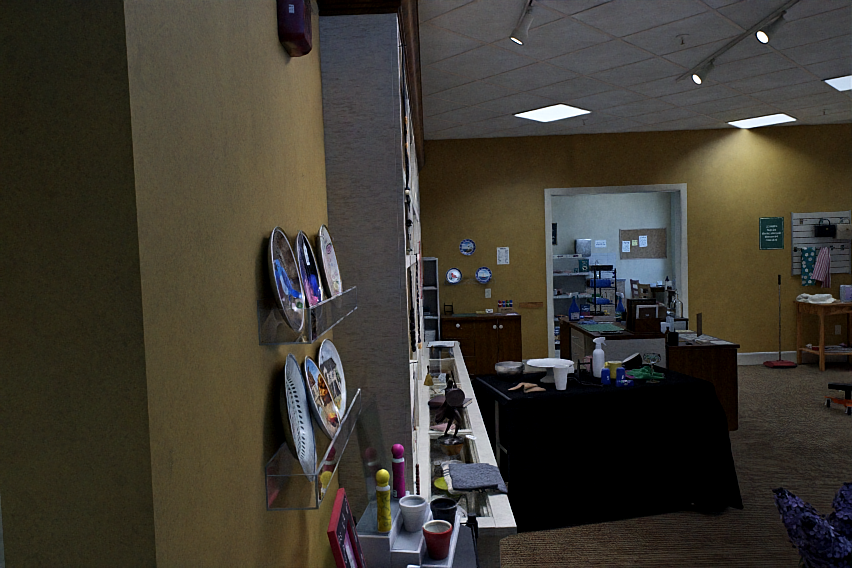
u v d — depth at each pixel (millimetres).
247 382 920
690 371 4758
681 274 7549
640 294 10439
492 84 5097
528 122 6703
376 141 1693
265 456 1004
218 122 831
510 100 5681
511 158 7510
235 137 903
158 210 637
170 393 651
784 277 7547
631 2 3492
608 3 3485
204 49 788
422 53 4248
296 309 1137
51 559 608
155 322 621
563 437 3318
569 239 11881
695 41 4212
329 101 1689
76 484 604
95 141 587
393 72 1683
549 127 7025
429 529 1489
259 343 986
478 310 7609
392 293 1714
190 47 741
